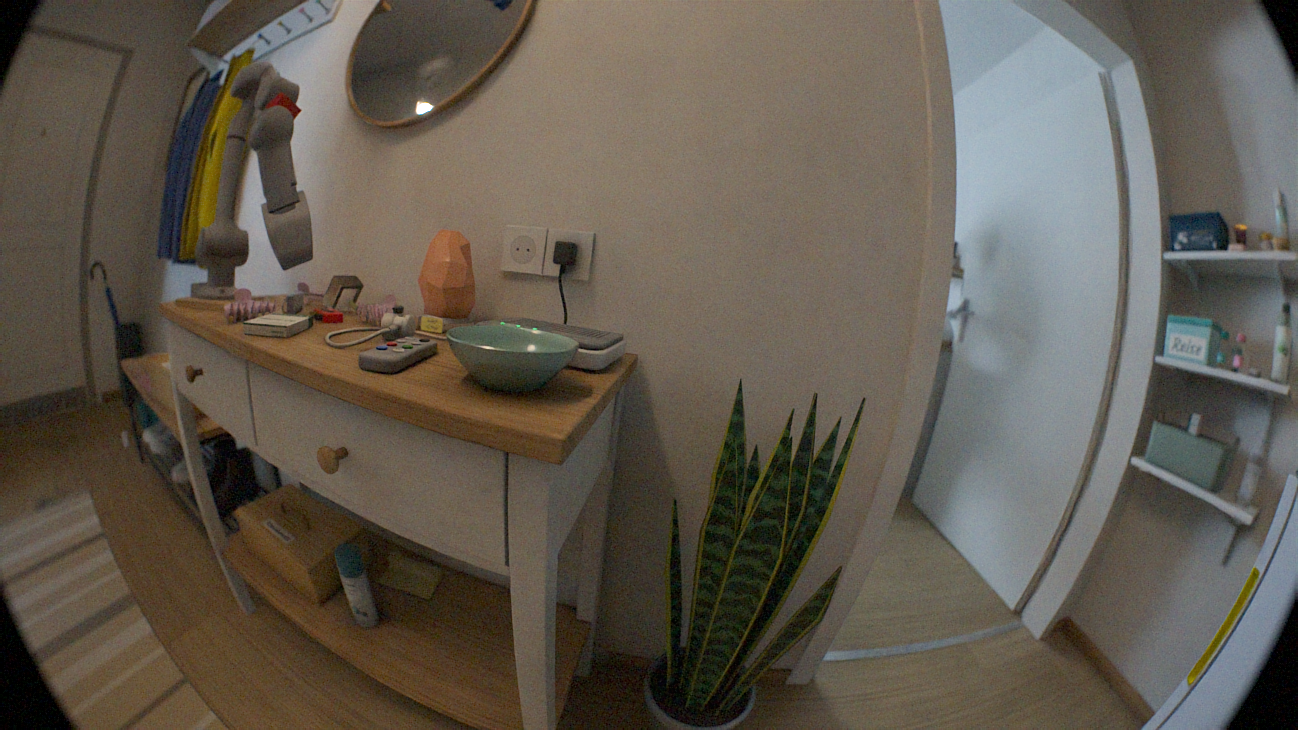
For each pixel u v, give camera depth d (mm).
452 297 575
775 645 451
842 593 661
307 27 654
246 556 485
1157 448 416
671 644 536
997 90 1328
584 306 668
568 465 378
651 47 602
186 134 630
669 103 612
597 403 372
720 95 601
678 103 611
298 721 307
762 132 601
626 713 614
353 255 716
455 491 310
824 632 676
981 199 1423
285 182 422
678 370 663
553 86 629
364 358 323
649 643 742
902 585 1074
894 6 527
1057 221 922
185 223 610
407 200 686
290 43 686
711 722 479
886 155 578
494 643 566
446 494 312
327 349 365
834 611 668
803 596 687
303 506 629
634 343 666
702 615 517
